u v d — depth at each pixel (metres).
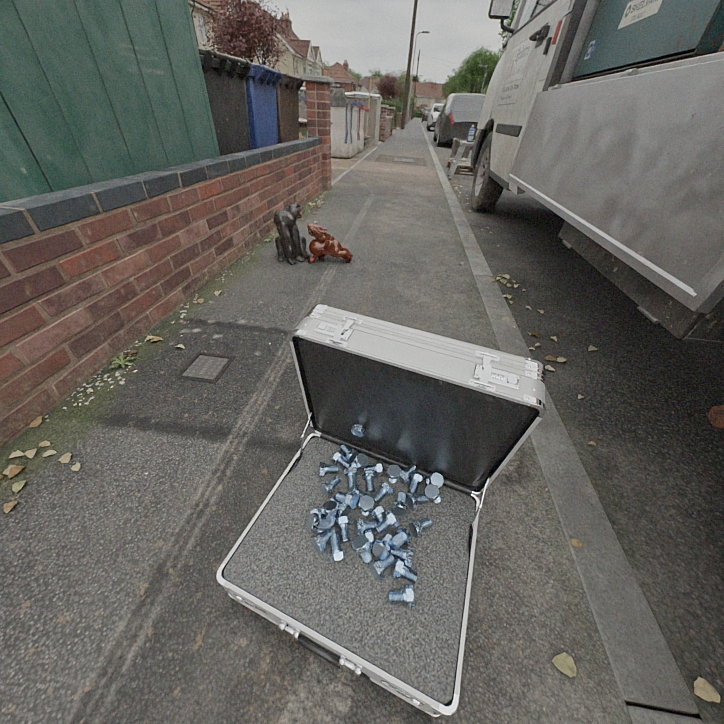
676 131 0.714
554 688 0.541
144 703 0.501
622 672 0.559
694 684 0.548
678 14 0.940
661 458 0.936
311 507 0.640
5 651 0.538
